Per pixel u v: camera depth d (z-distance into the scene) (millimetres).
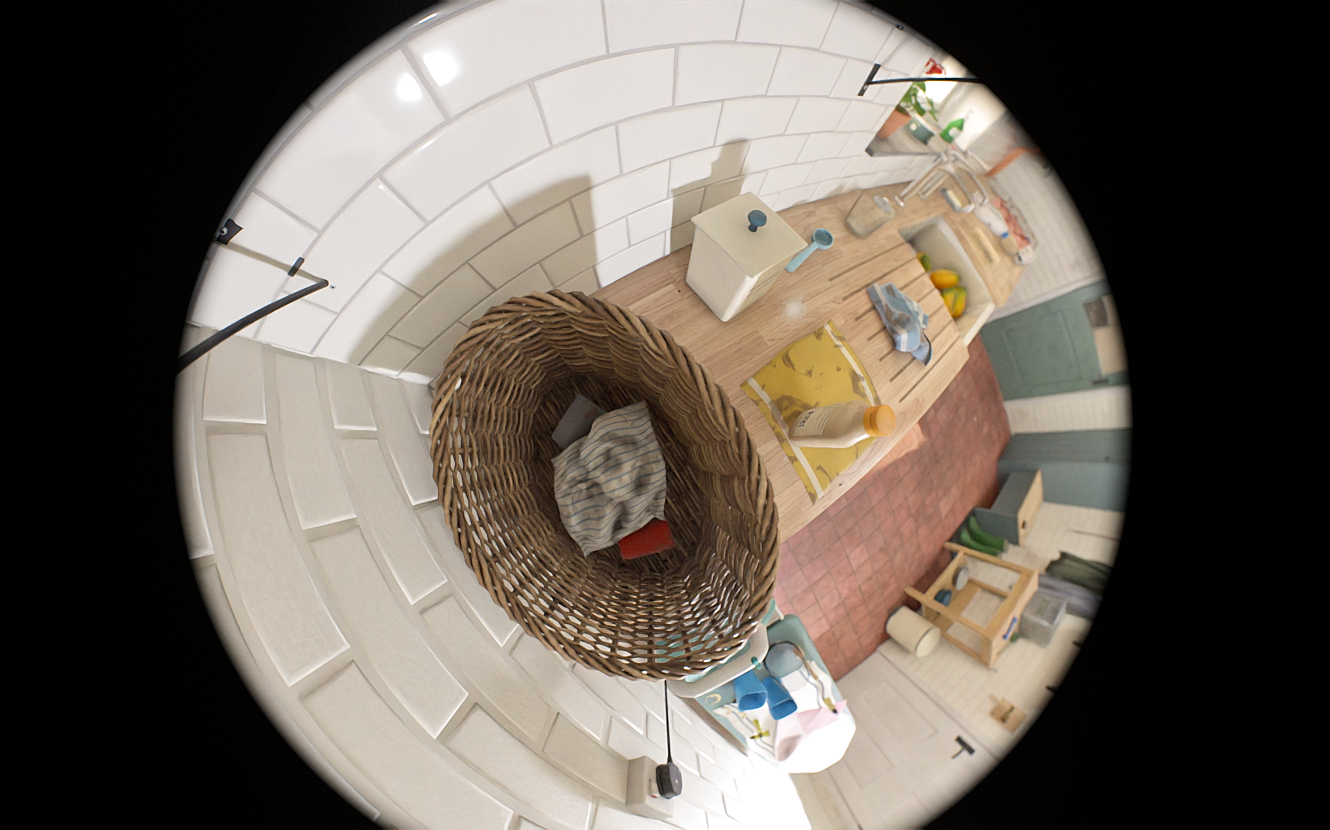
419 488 290
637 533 407
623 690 389
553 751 188
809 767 462
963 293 635
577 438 413
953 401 1401
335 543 144
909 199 509
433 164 128
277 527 94
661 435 470
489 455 336
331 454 178
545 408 481
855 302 491
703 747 414
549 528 410
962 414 1398
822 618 1348
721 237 318
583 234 330
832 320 487
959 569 1127
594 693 329
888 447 479
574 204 270
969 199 300
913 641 1040
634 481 360
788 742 468
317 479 151
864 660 1328
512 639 284
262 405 106
